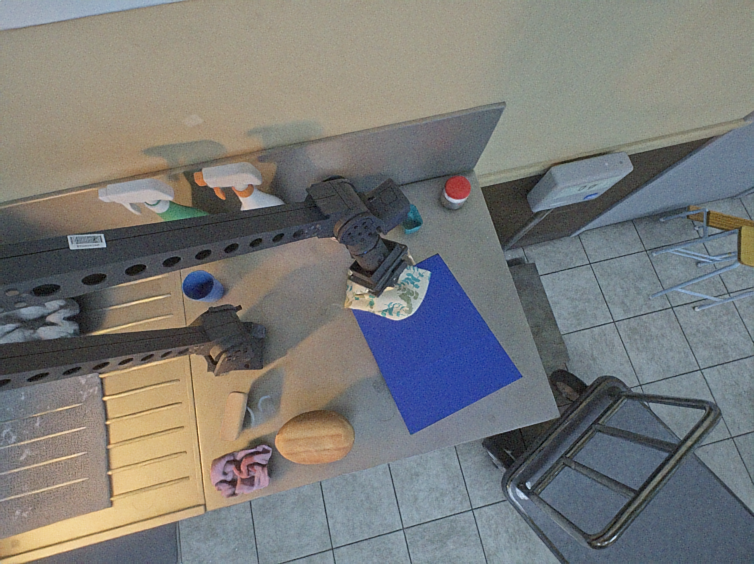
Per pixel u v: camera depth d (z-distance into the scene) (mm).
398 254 556
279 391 675
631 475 1180
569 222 1489
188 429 663
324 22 398
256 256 743
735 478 1447
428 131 621
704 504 1160
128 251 248
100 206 605
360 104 533
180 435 660
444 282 683
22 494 630
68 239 231
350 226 398
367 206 460
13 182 520
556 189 846
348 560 1363
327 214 371
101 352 348
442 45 466
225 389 675
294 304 718
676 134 890
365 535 1384
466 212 772
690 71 656
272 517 1397
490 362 609
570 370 1549
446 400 588
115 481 640
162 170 568
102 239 243
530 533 1391
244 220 319
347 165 663
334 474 640
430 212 771
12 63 362
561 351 1490
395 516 1402
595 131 788
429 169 752
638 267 1670
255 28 386
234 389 676
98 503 627
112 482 639
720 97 776
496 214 1167
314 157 615
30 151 473
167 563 1350
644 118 784
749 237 1248
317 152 604
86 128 459
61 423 660
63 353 318
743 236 1249
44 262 217
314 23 396
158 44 378
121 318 714
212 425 659
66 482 636
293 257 743
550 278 1653
